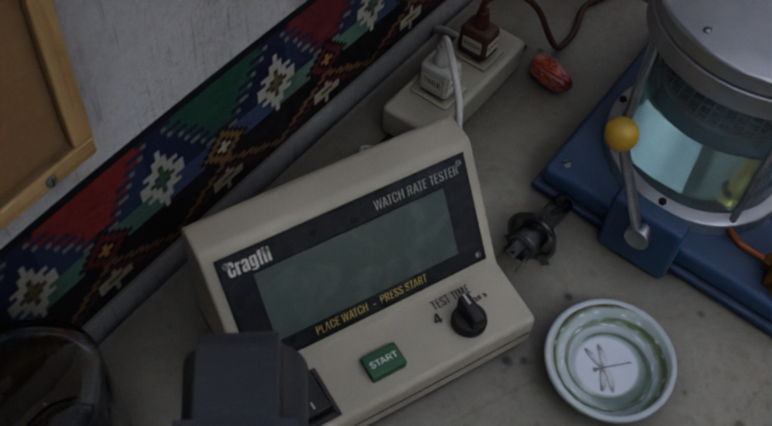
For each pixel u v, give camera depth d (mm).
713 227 663
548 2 864
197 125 589
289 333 564
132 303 639
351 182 562
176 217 629
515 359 632
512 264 680
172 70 534
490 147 747
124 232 582
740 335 654
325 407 548
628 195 619
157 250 630
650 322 630
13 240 489
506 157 742
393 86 782
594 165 704
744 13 571
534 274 676
